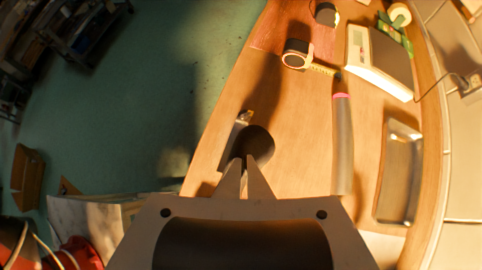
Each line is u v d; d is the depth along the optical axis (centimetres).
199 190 37.7
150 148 129.3
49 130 129.6
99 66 149.2
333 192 35.0
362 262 5.2
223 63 148.6
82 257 30.2
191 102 139.1
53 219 35.8
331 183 36.8
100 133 130.9
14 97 109.4
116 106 137.5
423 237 27.4
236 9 167.7
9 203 94.7
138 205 50.0
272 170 39.1
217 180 38.3
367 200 37.4
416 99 45.5
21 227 10.5
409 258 28.2
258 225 6.0
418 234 29.7
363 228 35.6
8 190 100.2
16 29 71.1
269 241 5.1
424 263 23.1
